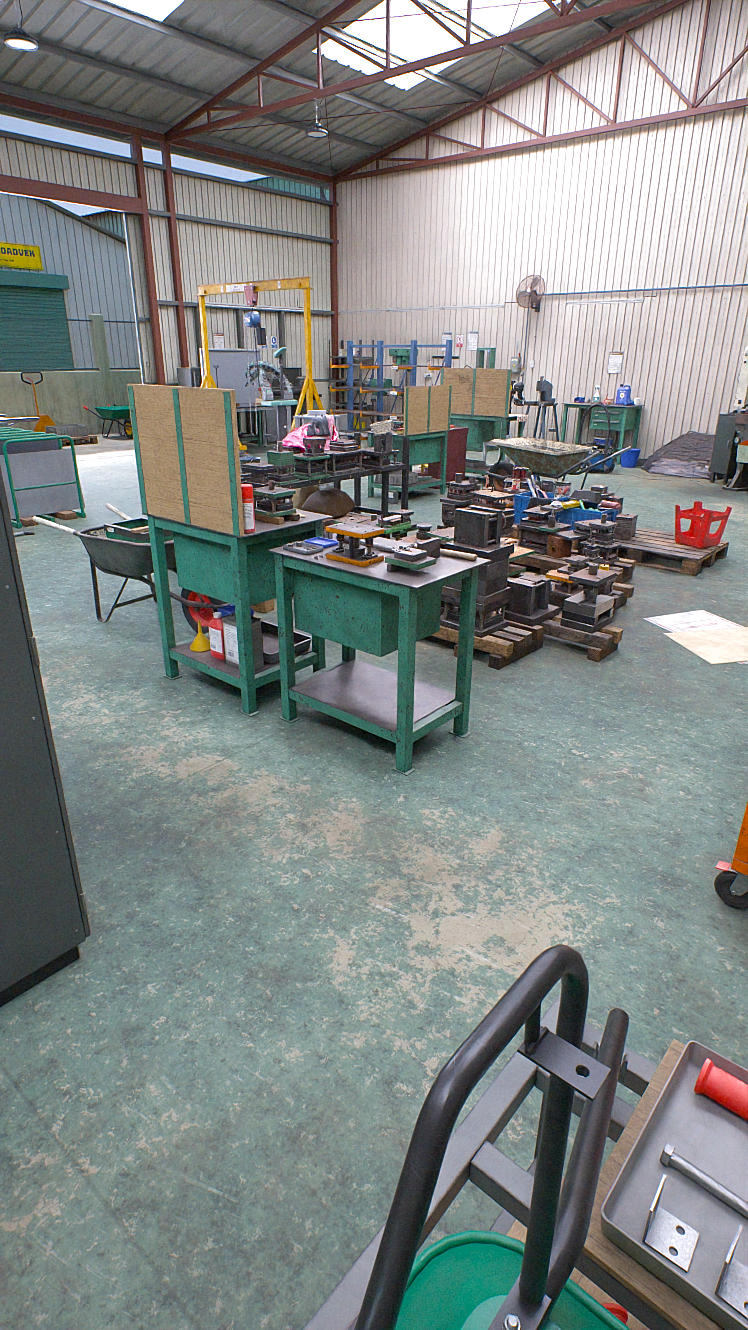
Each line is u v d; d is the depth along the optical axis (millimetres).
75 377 14407
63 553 6095
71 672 3840
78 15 8135
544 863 2422
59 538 6581
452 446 9064
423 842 2523
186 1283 1325
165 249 11504
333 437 6664
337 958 2038
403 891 2293
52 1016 1855
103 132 10584
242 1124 1599
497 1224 1260
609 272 10962
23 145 9639
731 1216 894
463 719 3183
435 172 12308
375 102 11114
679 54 9597
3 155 9497
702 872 2384
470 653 3078
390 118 11755
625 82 10096
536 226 11470
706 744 3167
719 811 2703
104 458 11497
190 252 11842
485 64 10522
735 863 2149
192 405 2989
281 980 1965
